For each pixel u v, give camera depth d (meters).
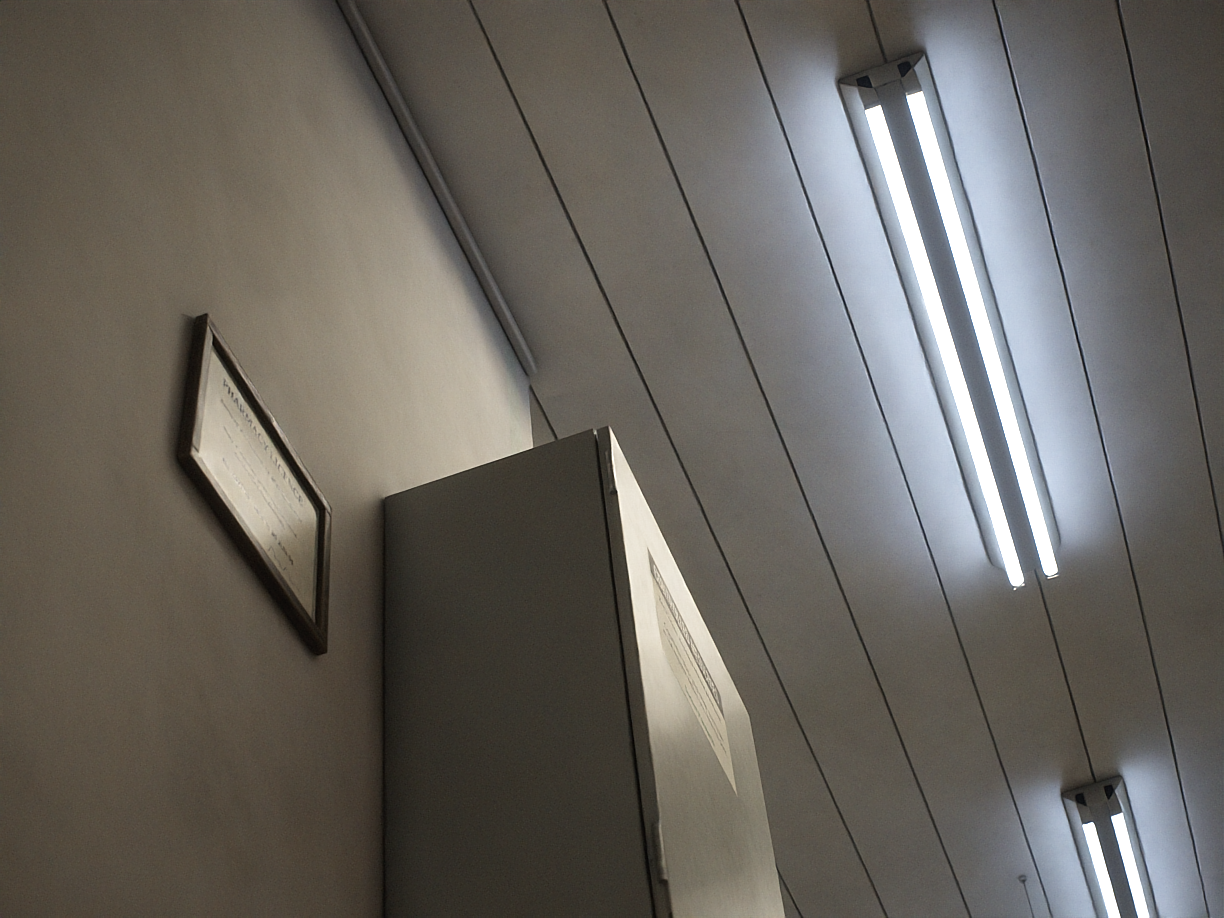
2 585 1.379
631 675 2.035
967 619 4.090
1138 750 4.452
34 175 1.657
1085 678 4.257
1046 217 3.398
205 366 1.881
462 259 3.284
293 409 2.155
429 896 1.916
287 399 2.146
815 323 3.515
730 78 3.154
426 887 1.926
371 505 2.330
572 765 1.974
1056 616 4.110
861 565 3.950
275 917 1.663
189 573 1.723
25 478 1.467
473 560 2.247
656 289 3.432
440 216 3.221
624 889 1.840
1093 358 3.629
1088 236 3.434
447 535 2.294
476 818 1.968
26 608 1.404
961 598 4.044
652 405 3.613
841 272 3.442
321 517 2.097
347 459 2.294
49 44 1.780
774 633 4.064
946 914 4.832
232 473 1.883
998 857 4.686
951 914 4.834
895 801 4.494
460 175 3.236
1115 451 3.798
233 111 2.280
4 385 1.481
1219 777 4.555
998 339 3.544
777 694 4.197
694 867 1.979
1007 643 4.154
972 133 3.266
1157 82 3.226
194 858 1.545
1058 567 4.007
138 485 1.674
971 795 4.506
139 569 1.621
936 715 4.295
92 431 1.615
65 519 1.513
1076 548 3.974
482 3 3.023
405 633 2.199
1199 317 3.584
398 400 2.600
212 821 1.602
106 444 1.635
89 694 1.459
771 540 3.878
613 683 2.034
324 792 1.875
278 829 1.734
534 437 3.640
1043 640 4.158
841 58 3.146
